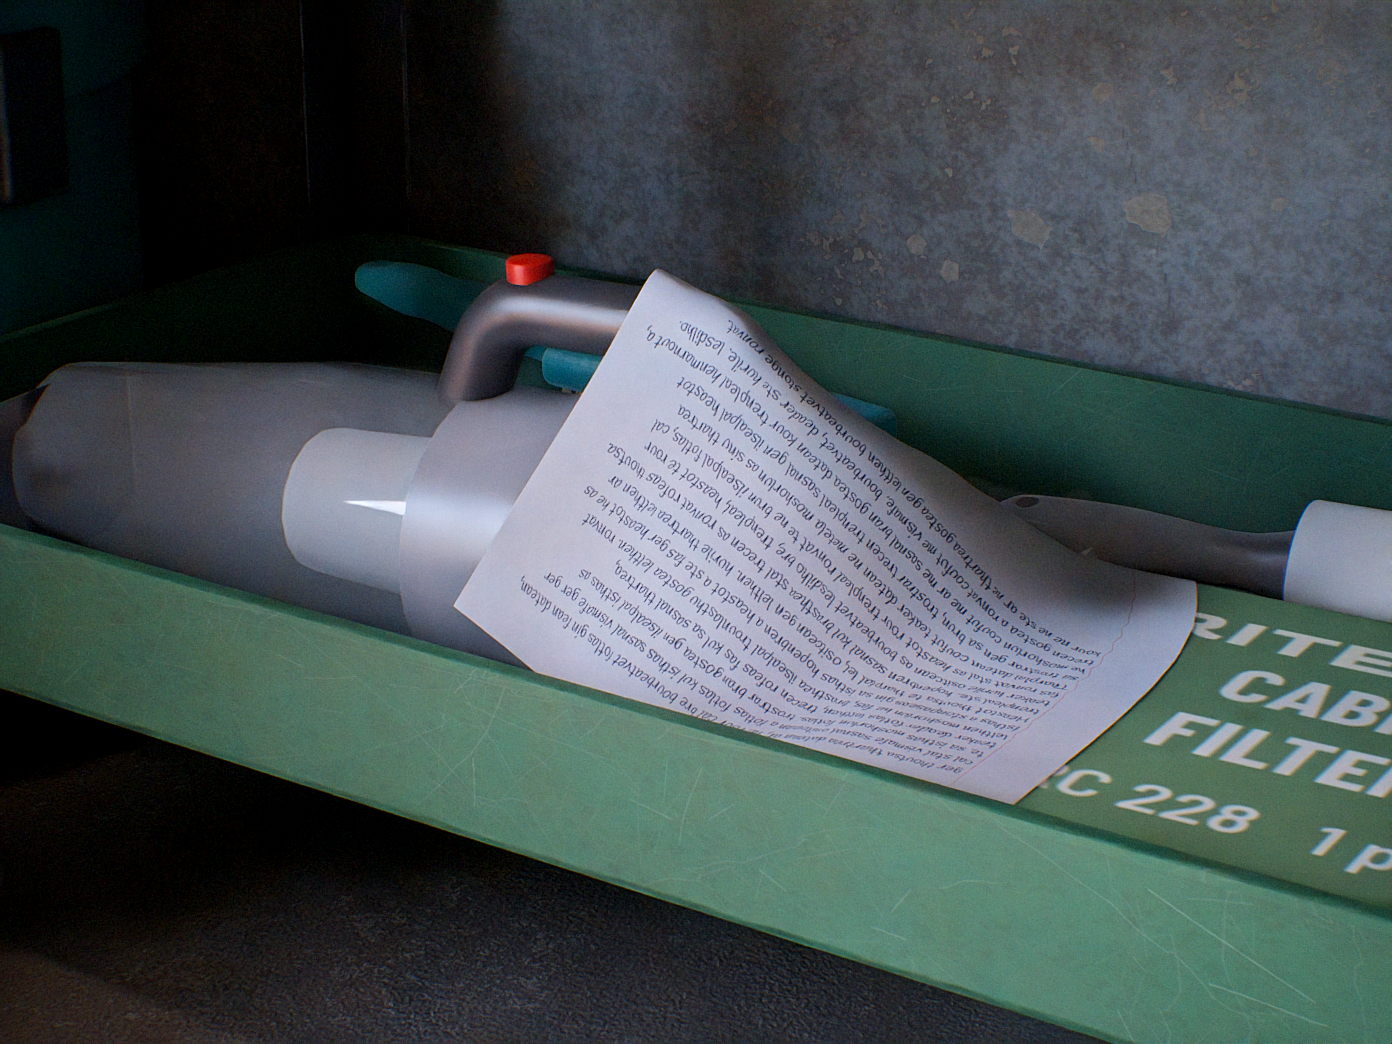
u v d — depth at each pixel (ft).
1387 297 4.042
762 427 3.288
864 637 3.274
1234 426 4.015
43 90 4.270
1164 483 4.099
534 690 3.115
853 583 3.284
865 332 4.309
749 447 3.286
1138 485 4.123
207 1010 3.902
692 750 3.034
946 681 3.257
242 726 3.401
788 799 2.981
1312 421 3.949
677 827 3.073
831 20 4.419
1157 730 3.143
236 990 3.951
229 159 5.179
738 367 3.296
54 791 4.518
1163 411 4.070
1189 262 4.196
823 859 2.976
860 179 4.465
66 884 4.234
